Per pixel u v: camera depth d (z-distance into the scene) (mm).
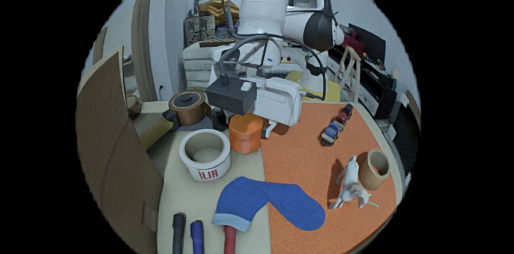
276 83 282
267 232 223
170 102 422
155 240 173
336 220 221
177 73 1740
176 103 417
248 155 358
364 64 1769
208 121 441
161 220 219
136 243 105
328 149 366
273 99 306
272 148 372
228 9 271
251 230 227
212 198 274
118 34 931
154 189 241
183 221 219
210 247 194
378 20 1266
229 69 337
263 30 244
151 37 1122
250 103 257
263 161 343
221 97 244
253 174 320
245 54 260
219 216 237
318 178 304
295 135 405
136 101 442
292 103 285
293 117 295
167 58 1297
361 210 222
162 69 1345
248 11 232
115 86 138
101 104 110
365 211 216
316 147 372
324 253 166
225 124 408
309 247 186
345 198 201
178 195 271
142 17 864
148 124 427
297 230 220
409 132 928
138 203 173
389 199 208
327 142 358
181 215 225
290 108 293
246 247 199
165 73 1374
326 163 334
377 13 1134
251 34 242
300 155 355
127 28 933
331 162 335
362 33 2011
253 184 291
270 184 290
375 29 1536
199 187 291
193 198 270
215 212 248
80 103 58
